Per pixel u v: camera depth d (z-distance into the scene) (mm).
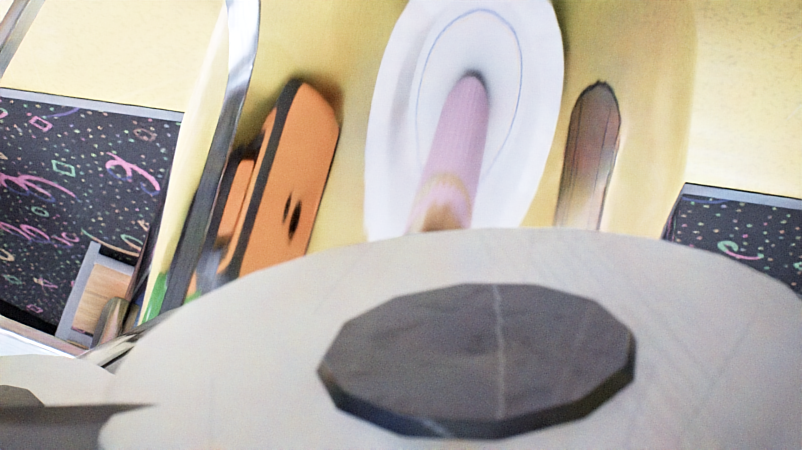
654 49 176
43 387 98
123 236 2477
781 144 257
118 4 282
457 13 164
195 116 182
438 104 157
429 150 154
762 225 1731
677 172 179
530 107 159
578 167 158
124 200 2303
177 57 297
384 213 150
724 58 236
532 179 155
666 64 178
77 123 2057
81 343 2456
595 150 161
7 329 160
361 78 161
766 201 279
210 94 180
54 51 311
